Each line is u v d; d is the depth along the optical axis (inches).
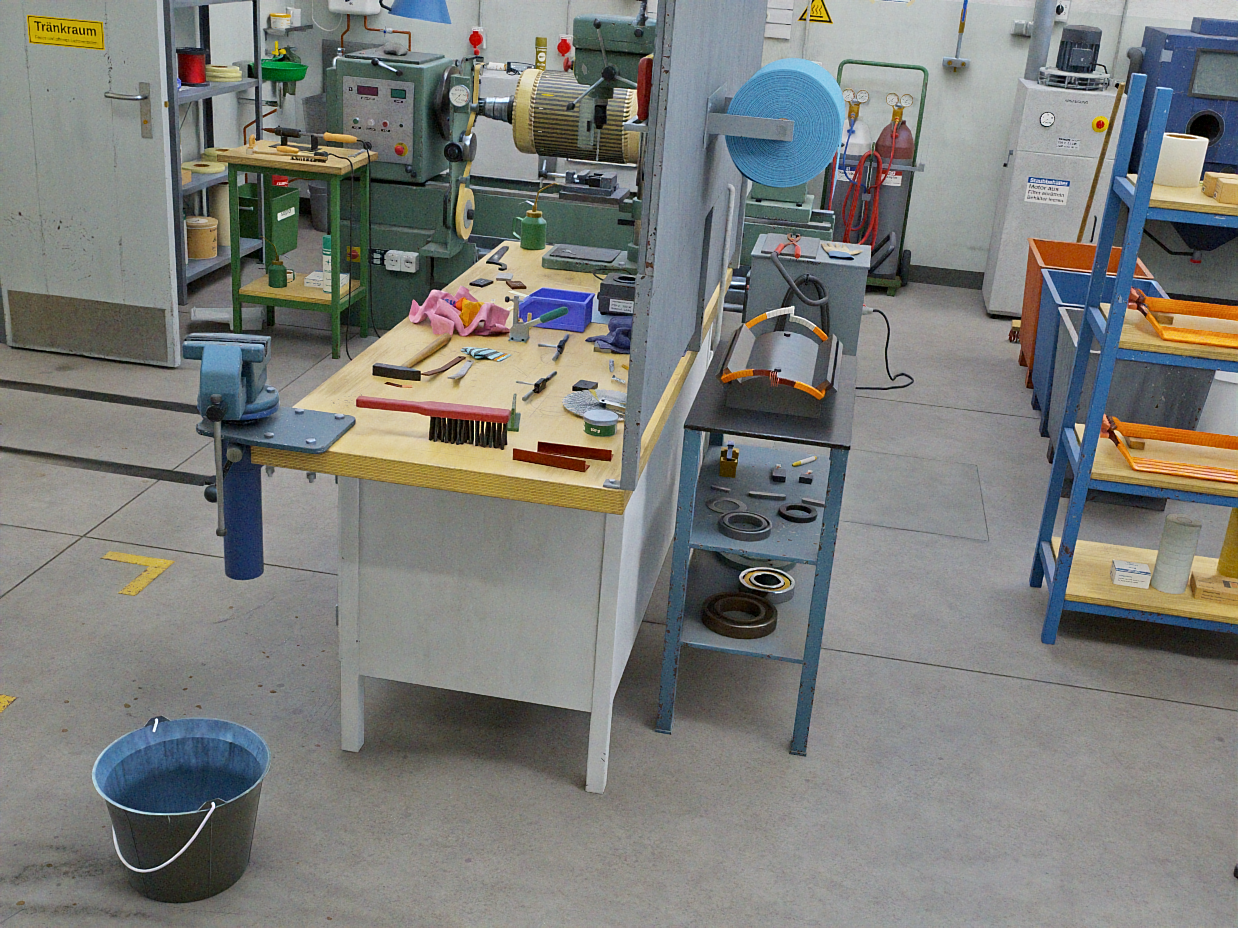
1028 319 240.16
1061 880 112.51
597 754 117.62
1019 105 271.89
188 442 187.14
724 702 134.51
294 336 235.14
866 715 134.15
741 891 108.36
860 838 115.82
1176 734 134.98
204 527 162.75
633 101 224.61
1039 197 268.73
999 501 188.26
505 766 121.85
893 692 138.60
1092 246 245.65
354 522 113.89
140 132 201.23
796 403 120.99
